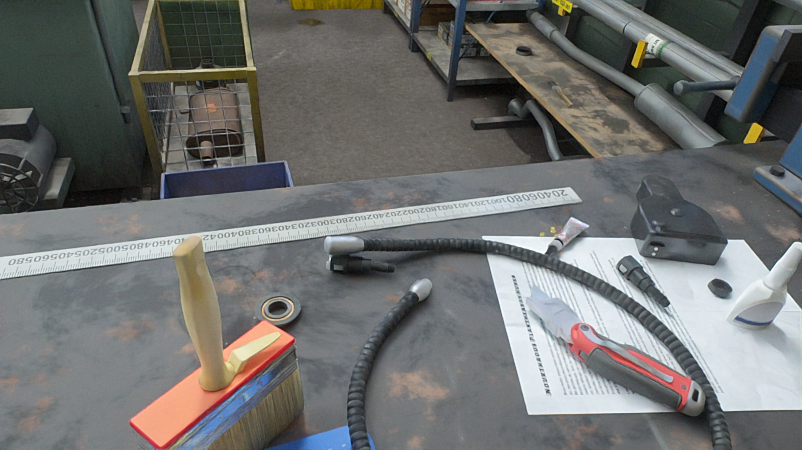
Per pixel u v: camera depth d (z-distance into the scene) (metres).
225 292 0.482
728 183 0.694
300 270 0.511
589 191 0.654
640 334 0.480
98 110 1.749
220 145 2.041
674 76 1.918
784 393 0.442
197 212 0.566
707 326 0.494
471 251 0.551
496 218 0.598
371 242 0.509
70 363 0.414
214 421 0.314
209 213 0.567
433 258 0.539
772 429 0.416
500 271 0.530
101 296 0.468
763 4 1.522
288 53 3.190
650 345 0.471
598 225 0.602
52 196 1.649
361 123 2.596
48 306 0.455
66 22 1.569
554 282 0.524
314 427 0.388
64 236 0.523
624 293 0.501
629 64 2.079
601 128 1.832
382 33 3.570
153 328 0.445
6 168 1.546
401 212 0.591
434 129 2.605
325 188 0.617
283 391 0.365
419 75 3.088
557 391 0.427
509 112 2.738
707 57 1.494
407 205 0.604
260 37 3.352
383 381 0.422
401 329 0.465
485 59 3.034
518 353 0.453
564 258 0.553
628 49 2.044
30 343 0.425
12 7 1.510
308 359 0.433
